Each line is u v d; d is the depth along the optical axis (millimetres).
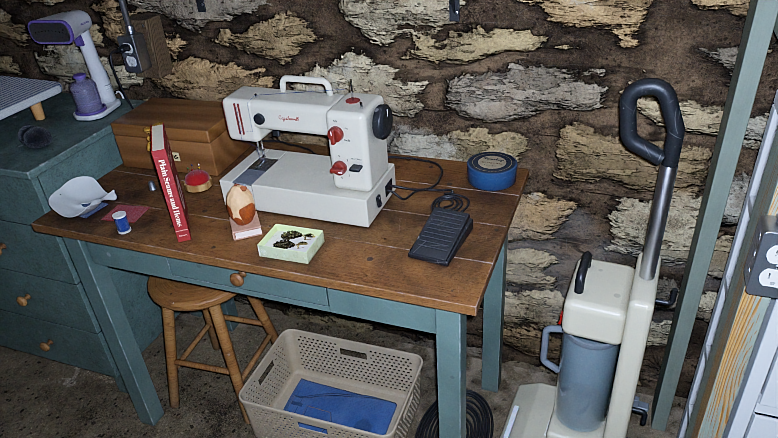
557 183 1645
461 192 1494
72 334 1892
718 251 1567
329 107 1314
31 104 1691
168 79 1888
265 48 1724
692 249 1490
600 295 1345
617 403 1417
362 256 1296
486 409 1868
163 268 1488
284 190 1407
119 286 1892
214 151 1613
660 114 1437
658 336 1780
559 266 1784
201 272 1445
